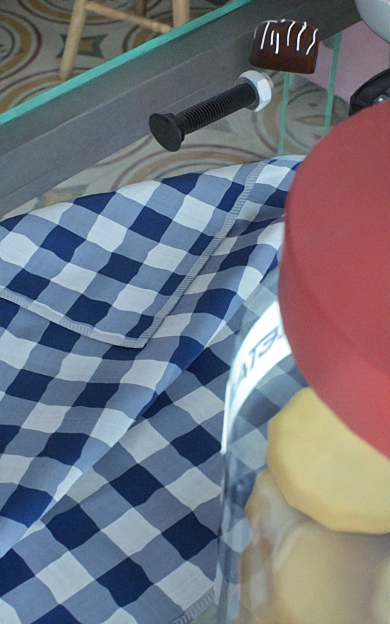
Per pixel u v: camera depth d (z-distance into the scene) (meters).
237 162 2.152
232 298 0.453
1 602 0.360
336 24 0.707
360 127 0.234
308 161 0.225
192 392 0.430
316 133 2.231
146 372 0.424
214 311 0.446
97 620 0.357
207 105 0.544
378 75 0.564
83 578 0.368
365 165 0.224
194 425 0.418
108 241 0.487
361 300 0.196
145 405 0.416
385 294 0.197
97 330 0.450
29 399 0.423
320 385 0.203
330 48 2.124
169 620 0.357
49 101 0.582
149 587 0.367
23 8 2.576
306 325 0.202
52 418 0.413
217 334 0.452
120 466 0.403
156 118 0.530
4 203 0.566
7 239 0.476
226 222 0.496
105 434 0.403
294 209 0.213
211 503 0.392
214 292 0.454
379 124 0.235
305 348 0.205
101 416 0.408
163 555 0.376
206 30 0.640
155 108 0.616
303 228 0.210
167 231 0.494
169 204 0.500
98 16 2.551
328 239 0.207
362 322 0.192
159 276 0.474
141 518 0.387
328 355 0.196
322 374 0.201
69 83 0.588
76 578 0.368
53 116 0.572
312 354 0.203
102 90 0.591
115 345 0.445
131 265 0.479
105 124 0.591
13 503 0.377
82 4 2.218
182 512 0.389
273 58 0.593
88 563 0.373
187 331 0.439
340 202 0.215
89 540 0.380
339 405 0.200
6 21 2.530
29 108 0.575
